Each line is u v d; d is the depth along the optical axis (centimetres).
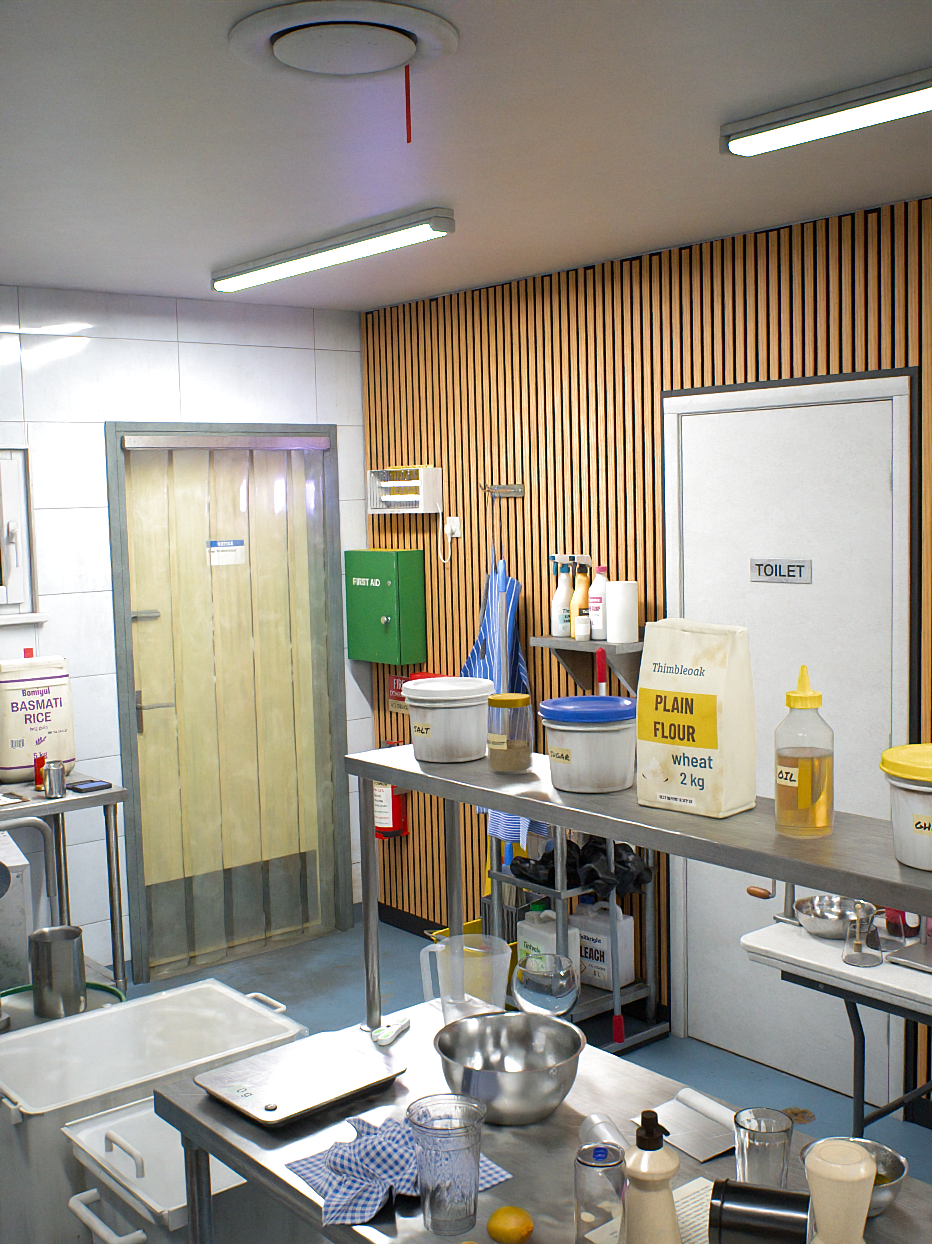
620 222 380.8
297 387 534.5
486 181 326.6
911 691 367.5
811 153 305.9
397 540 543.5
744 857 159.1
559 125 278.0
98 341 481.1
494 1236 157.6
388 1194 167.9
